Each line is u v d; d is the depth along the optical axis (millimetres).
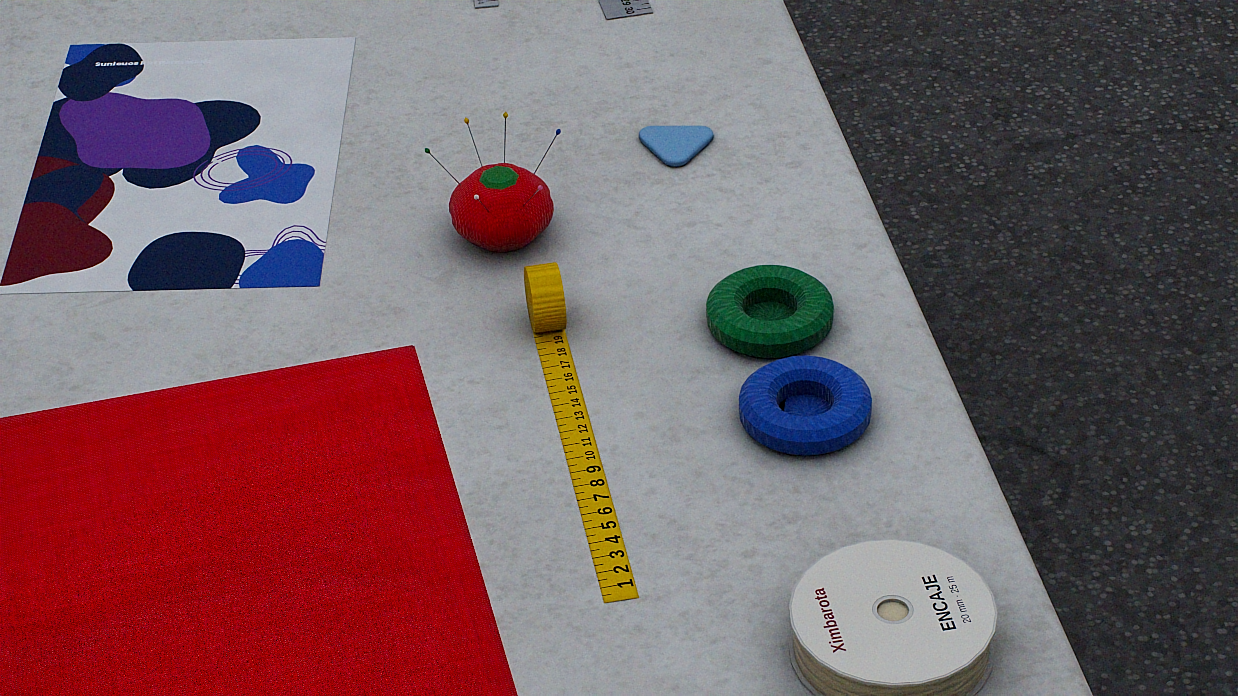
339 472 1300
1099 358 2507
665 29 1595
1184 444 2410
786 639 1205
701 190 1469
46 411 1342
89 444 1321
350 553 1256
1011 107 2827
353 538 1264
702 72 1558
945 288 2595
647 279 1410
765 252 1424
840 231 1436
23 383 1360
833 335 1369
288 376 1357
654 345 1368
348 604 1230
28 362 1373
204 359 1371
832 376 1319
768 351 1349
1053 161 2750
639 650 1202
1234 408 2446
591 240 1437
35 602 1238
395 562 1250
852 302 1389
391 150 1508
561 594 1231
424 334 1380
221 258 1435
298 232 1451
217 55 1588
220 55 1588
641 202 1462
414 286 1412
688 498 1279
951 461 1293
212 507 1284
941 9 2978
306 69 1573
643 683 1187
